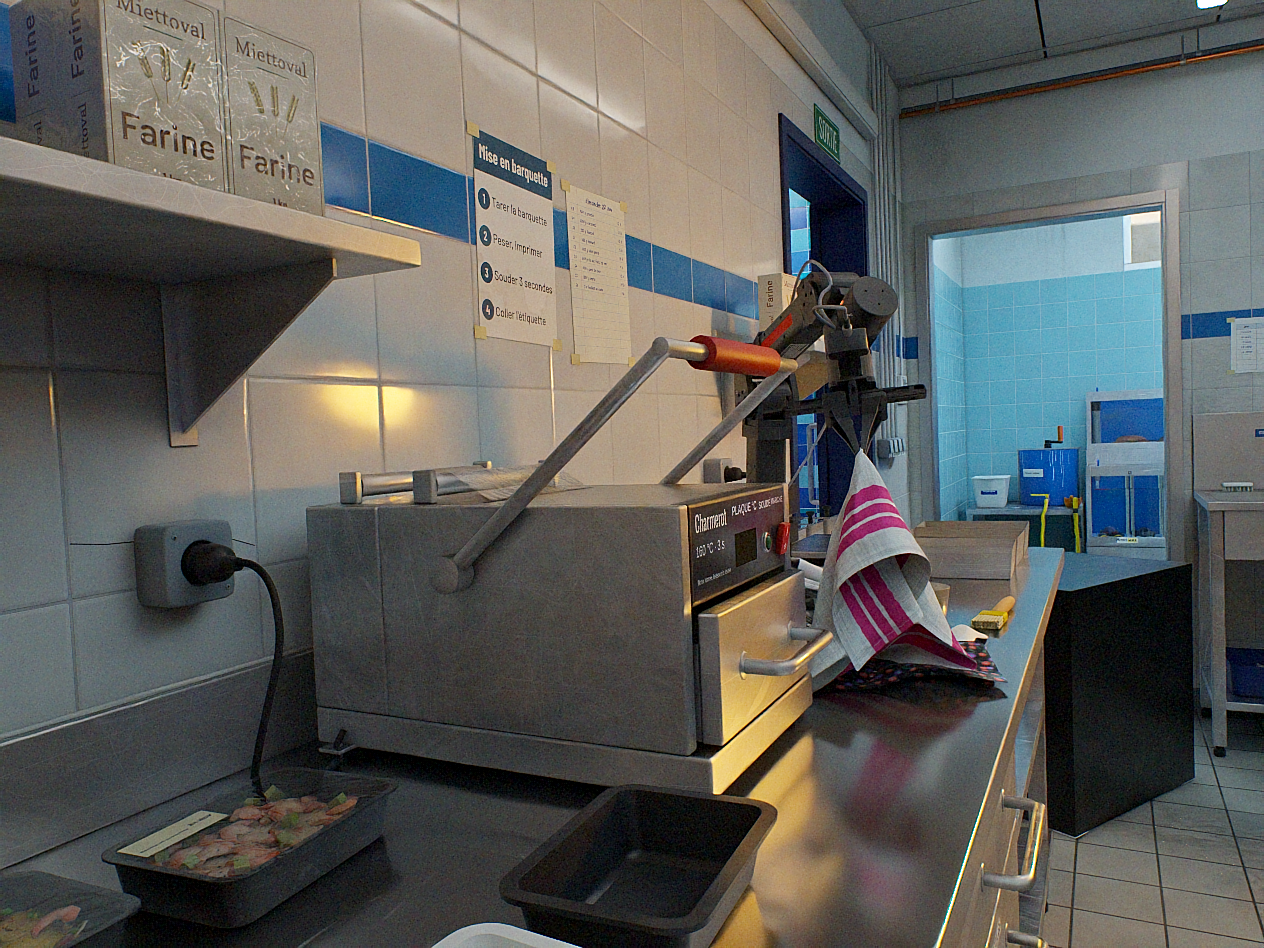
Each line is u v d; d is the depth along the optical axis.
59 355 0.795
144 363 0.865
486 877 0.686
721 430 1.077
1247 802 2.865
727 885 0.557
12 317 0.761
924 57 3.777
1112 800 2.771
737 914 0.619
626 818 0.709
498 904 0.646
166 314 0.883
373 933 0.614
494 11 1.376
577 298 1.575
